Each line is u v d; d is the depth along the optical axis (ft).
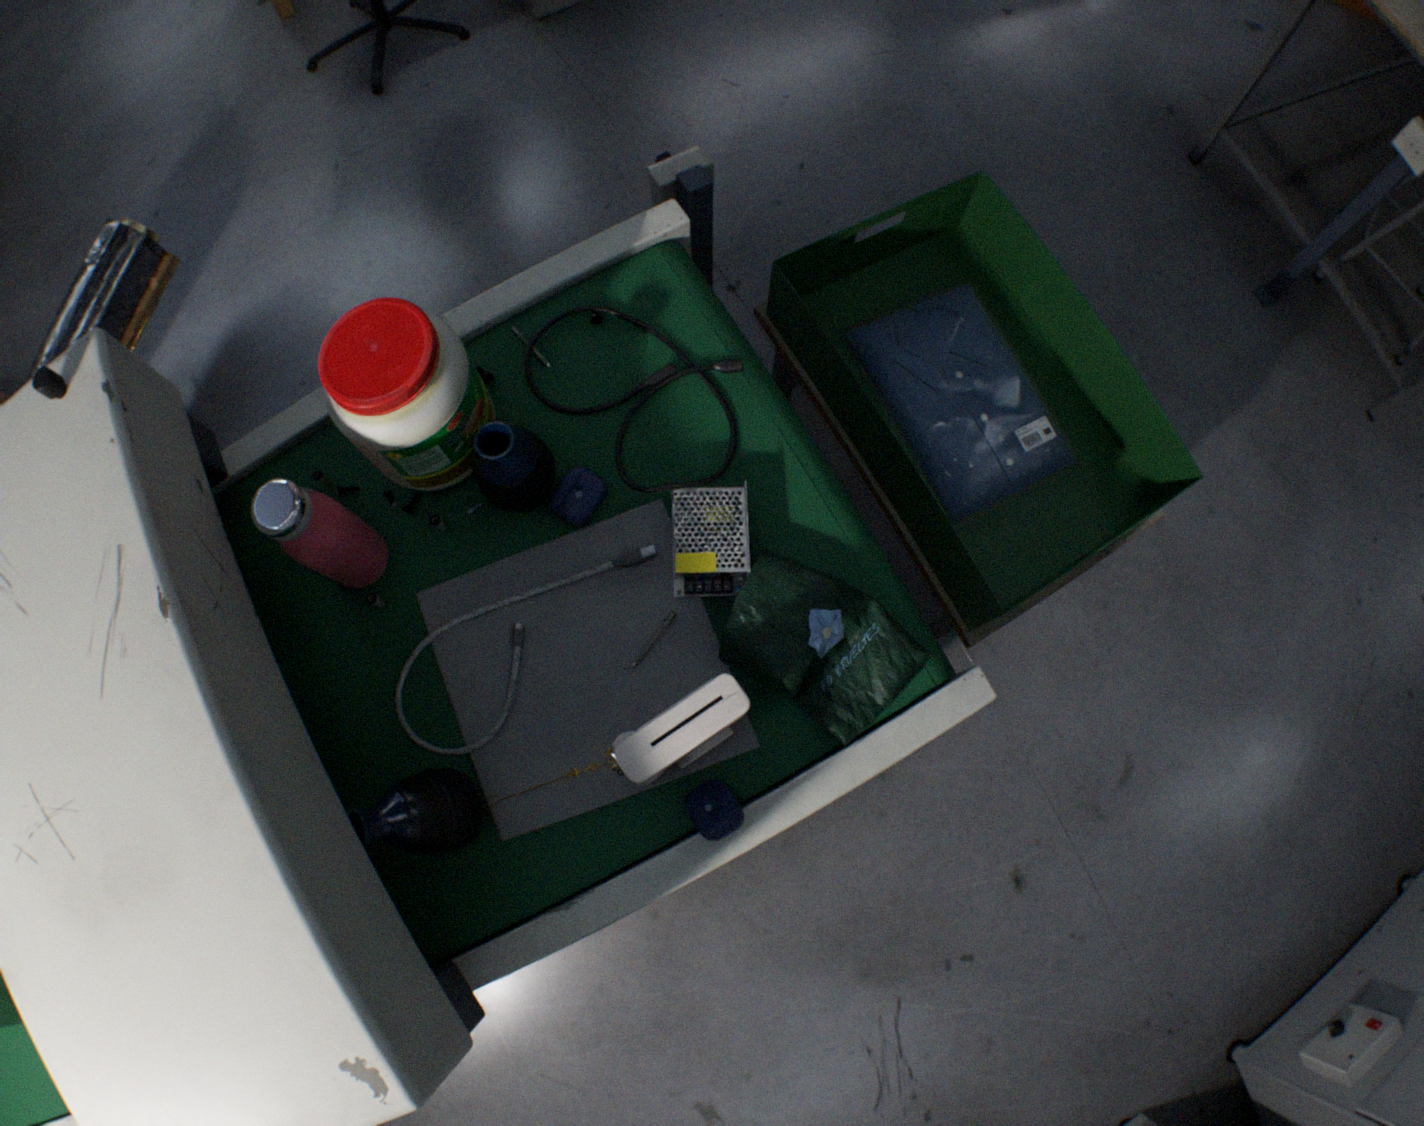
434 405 2.562
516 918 2.830
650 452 3.144
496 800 2.899
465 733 2.945
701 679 2.970
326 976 1.869
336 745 2.954
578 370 3.213
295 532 2.423
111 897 1.901
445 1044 2.142
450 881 2.857
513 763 2.923
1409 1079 2.896
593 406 3.183
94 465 2.146
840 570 3.048
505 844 2.881
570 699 2.963
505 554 3.080
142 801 1.955
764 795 2.875
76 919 1.886
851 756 2.884
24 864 1.914
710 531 2.951
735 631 2.891
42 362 4.493
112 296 4.683
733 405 3.174
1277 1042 4.222
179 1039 1.823
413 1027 2.037
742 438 3.148
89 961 1.862
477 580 3.050
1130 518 4.069
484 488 2.865
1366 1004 3.839
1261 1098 4.155
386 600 3.055
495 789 2.906
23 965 1.851
